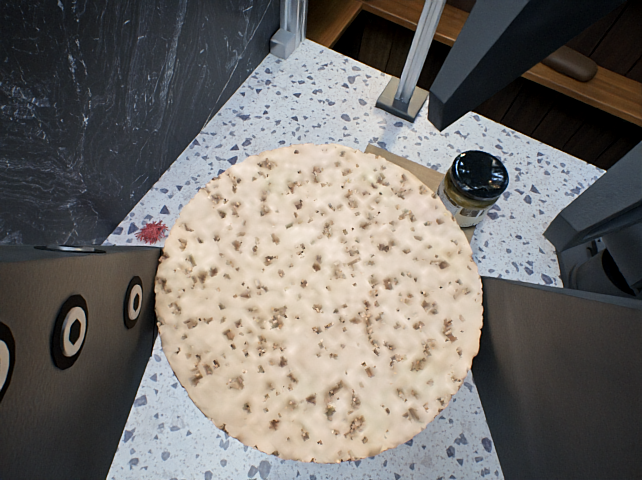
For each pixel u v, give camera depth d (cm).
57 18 33.8
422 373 8.2
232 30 56.5
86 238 49.2
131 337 7.4
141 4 40.7
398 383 8.1
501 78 10.8
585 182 63.1
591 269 51.2
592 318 5.8
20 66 32.9
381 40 139.6
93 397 6.0
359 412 7.9
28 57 33.1
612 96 110.9
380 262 8.9
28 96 34.6
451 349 8.4
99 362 6.1
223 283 8.5
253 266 8.6
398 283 8.8
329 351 8.2
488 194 50.7
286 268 8.7
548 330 6.7
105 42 39.0
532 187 61.8
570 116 130.0
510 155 64.0
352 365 8.2
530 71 112.3
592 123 128.6
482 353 8.7
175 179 57.1
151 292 8.3
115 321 6.6
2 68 31.7
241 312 8.3
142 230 52.7
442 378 8.3
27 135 36.2
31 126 36.1
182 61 50.1
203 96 57.4
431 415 8.0
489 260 56.0
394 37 137.8
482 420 47.3
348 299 8.6
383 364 8.2
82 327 5.4
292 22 66.0
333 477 43.6
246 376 7.9
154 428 44.1
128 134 47.5
